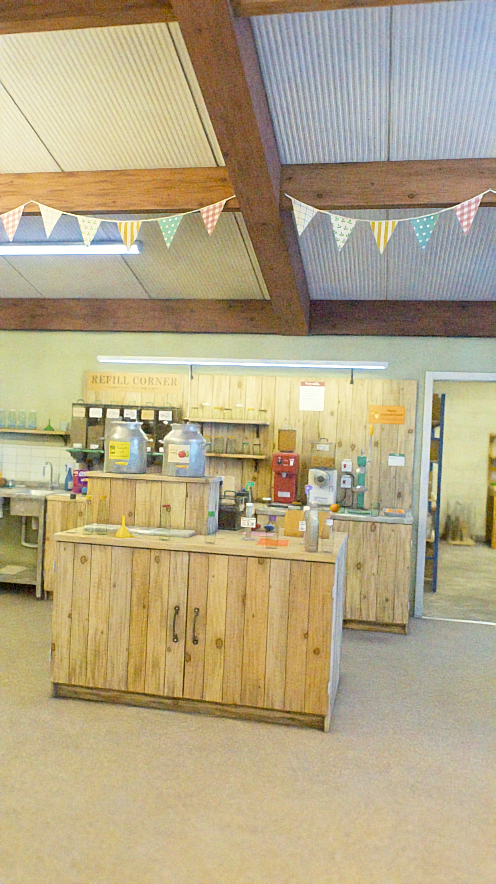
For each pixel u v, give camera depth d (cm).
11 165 457.3
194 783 294.4
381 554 539.3
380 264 536.5
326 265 545.8
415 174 414.3
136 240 535.9
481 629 566.2
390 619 538.0
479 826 270.9
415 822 271.7
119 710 368.0
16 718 351.9
